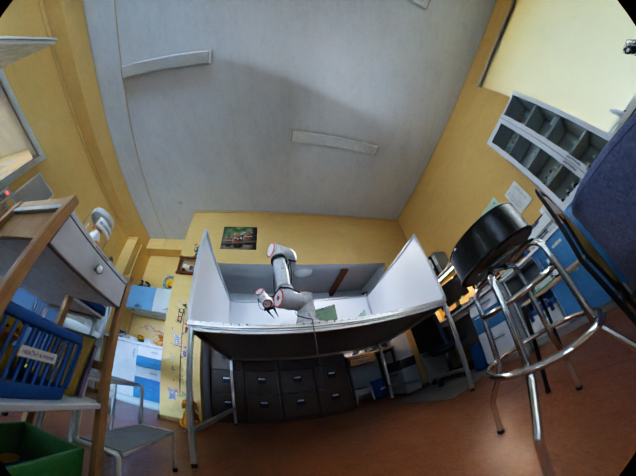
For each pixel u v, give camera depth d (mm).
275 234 2903
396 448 520
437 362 1890
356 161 2708
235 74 1530
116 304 399
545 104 603
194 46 1121
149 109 1469
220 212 2962
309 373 1977
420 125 2288
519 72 850
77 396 161
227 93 1684
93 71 745
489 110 1443
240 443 789
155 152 1930
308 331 1045
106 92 1025
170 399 1119
